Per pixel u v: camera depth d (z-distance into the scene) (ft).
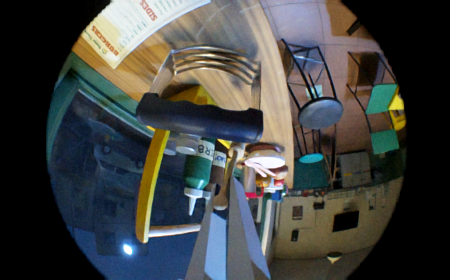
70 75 0.345
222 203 0.288
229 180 0.364
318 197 9.043
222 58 0.495
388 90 1.109
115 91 0.697
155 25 0.316
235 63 0.514
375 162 6.590
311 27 1.844
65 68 0.251
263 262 0.172
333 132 5.955
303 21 1.781
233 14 0.300
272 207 5.993
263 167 1.416
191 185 0.787
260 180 2.490
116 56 0.414
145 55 0.461
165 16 0.286
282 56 2.982
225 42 0.419
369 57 1.533
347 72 2.548
